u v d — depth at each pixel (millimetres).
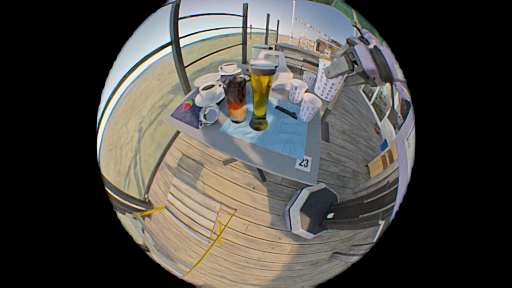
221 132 364
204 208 428
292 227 569
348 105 1864
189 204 425
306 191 711
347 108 1777
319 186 724
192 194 460
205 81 460
